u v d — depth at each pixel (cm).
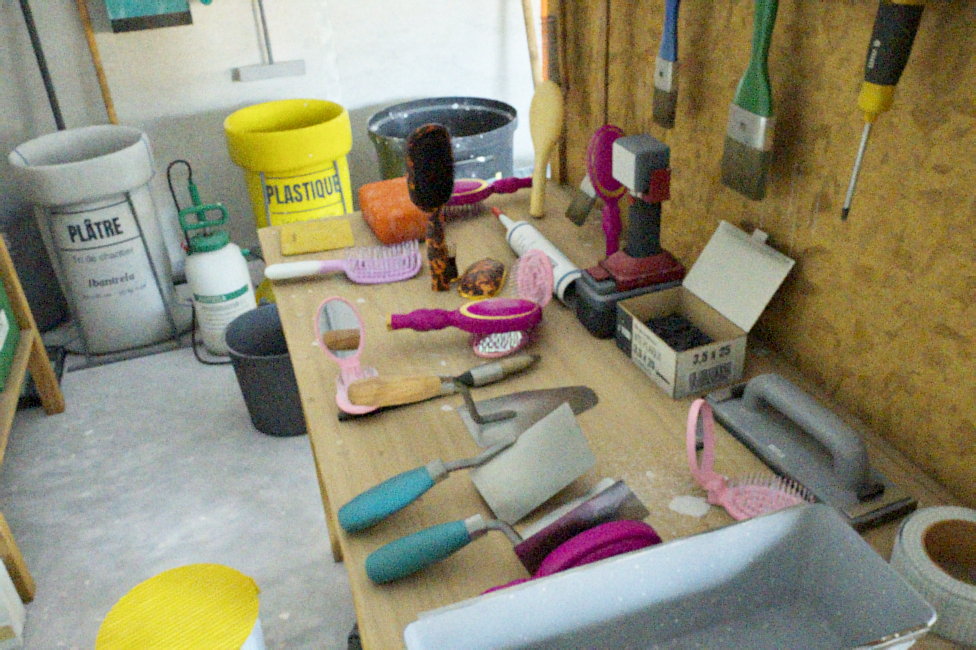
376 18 293.5
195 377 251.8
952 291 76.2
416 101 296.1
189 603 143.4
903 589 61.3
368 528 81.9
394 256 132.0
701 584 67.4
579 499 79.6
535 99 138.4
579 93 143.9
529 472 81.2
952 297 76.4
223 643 135.8
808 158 91.1
